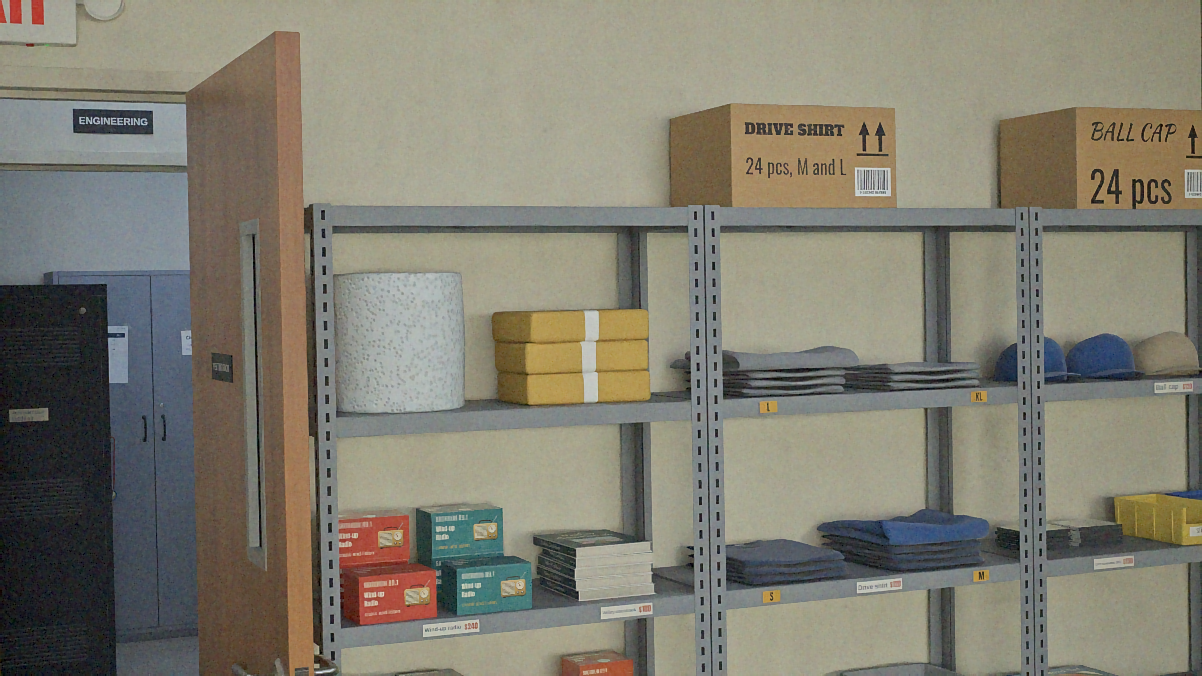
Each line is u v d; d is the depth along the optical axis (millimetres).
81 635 6961
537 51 4106
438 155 4010
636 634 4206
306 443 2954
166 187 8826
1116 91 4804
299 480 2950
